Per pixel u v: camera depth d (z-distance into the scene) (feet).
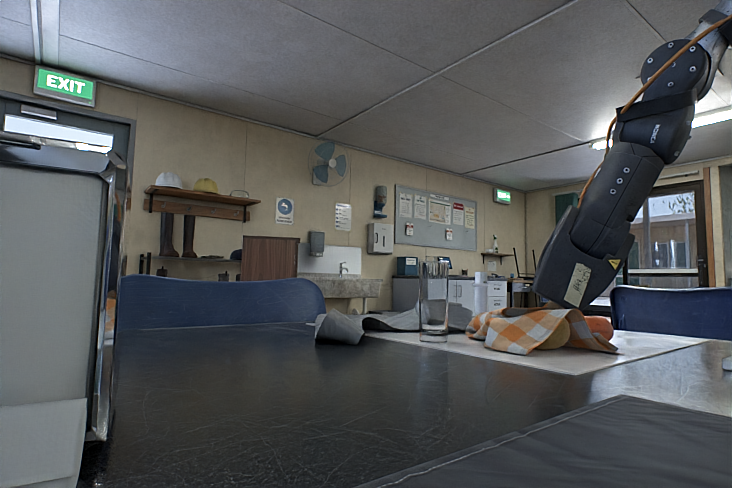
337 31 8.298
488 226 20.142
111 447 0.658
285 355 1.491
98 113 10.463
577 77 9.966
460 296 16.031
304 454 0.646
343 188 14.992
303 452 0.654
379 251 15.342
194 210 11.702
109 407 0.638
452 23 7.982
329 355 1.508
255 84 10.615
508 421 0.821
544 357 1.520
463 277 16.297
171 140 11.502
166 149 11.409
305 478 0.568
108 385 0.635
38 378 0.596
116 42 8.829
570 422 0.814
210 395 0.962
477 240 19.558
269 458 0.629
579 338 1.683
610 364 1.408
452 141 14.616
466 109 11.907
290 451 0.657
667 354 1.674
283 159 13.583
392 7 7.548
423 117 12.539
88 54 9.331
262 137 13.174
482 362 1.430
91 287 0.635
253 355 1.479
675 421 0.832
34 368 0.595
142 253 10.900
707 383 1.179
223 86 10.762
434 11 7.639
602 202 1.663
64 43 8.908
